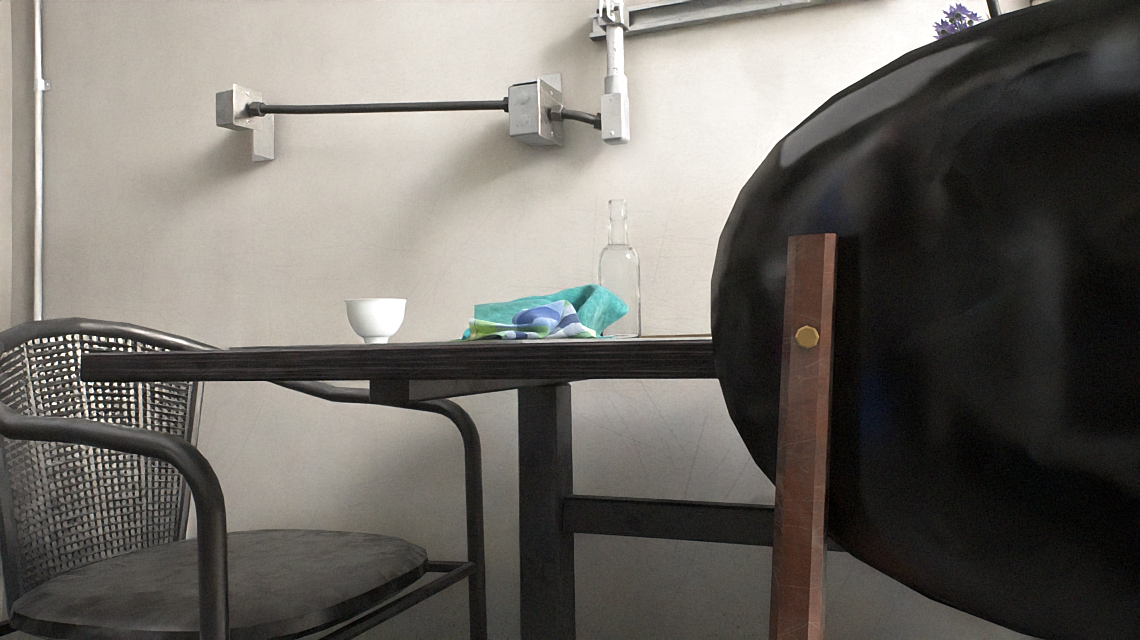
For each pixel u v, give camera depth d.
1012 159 0.345
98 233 1.842
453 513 1.503
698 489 1.345
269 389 1.661
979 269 0.354
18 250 1.929
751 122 1.337
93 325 1.270
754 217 0.416
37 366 1.189
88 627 0.936
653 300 1.384
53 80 1.909
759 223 0.415
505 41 1.501
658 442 1.371
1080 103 0.332
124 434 0.860
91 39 1.871
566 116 1.380
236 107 1.519
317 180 1.638
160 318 1.769
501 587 1.463
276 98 1.681
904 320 0.373
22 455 1.130
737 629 1.315
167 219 1.773
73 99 1.884
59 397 1.207
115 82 1.841
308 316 1.634
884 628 1.238
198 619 0.920
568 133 1.451
